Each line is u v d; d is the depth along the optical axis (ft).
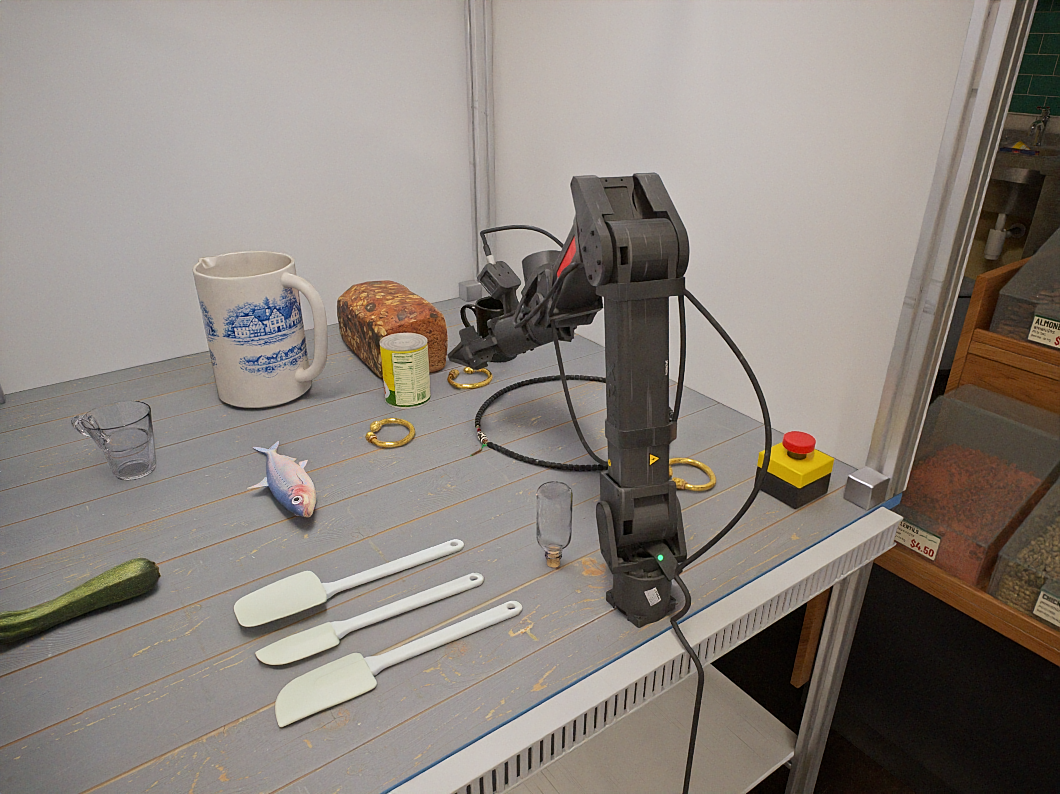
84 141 3.880
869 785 4.722
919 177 2.868
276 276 3.702
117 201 4.066
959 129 2.596
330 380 4.273
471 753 2.100
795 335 3.523
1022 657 3.804
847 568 2.982
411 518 3.082
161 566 2.803
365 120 4.690
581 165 4.455
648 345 2.308
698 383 4.131
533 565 2.816
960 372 4.681
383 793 1.989
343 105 4.578
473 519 3.077
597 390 4.169
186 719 2.187
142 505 3.157
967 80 2.526
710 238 3.791
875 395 3.263
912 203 2.915
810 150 3.211
